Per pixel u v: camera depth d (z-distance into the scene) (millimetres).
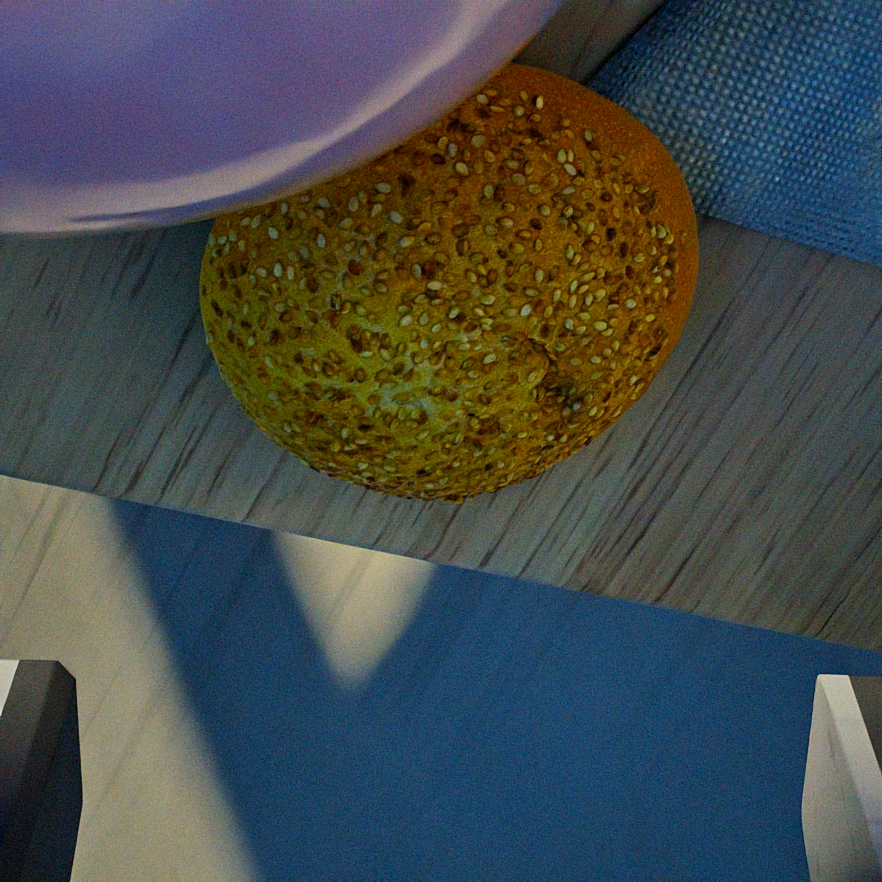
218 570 1033
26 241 356
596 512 426
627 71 370
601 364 358
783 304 411
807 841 269
